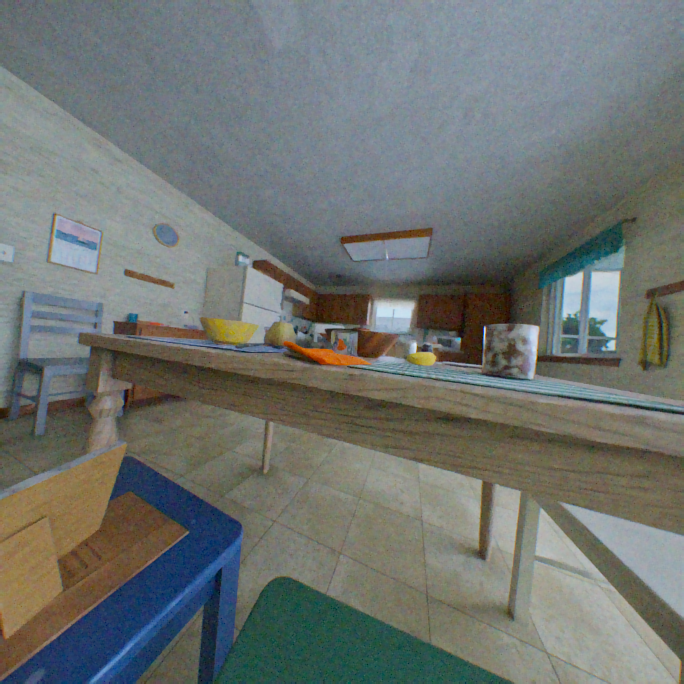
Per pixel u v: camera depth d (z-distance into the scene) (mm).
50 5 1072
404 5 962
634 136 1395
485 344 397
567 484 210
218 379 387
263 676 194
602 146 1477
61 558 269
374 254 3314
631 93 1184
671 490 186
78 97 1504
